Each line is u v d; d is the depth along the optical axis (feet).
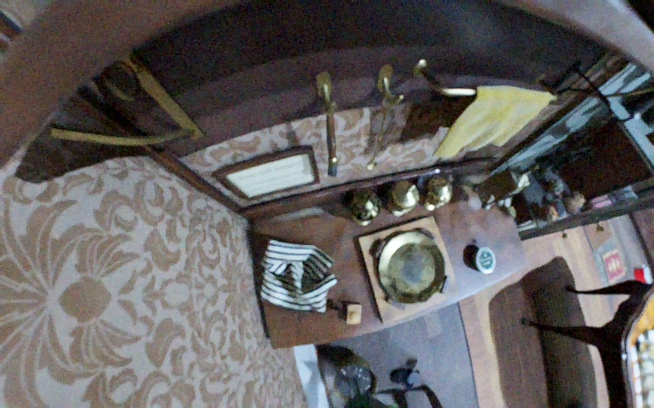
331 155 0.965
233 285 1.369
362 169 1.605
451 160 1.745
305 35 0.448
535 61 0.539
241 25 0.370
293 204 1.737
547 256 3.799
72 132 0.190
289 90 0.640
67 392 0.184
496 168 2.098
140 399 0.368
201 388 0.668
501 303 3.568
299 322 1.557
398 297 1.498
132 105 0.442
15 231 0.179
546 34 0.400
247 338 1.282
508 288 3.669
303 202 1.747
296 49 0.487
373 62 0.582
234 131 0.757
